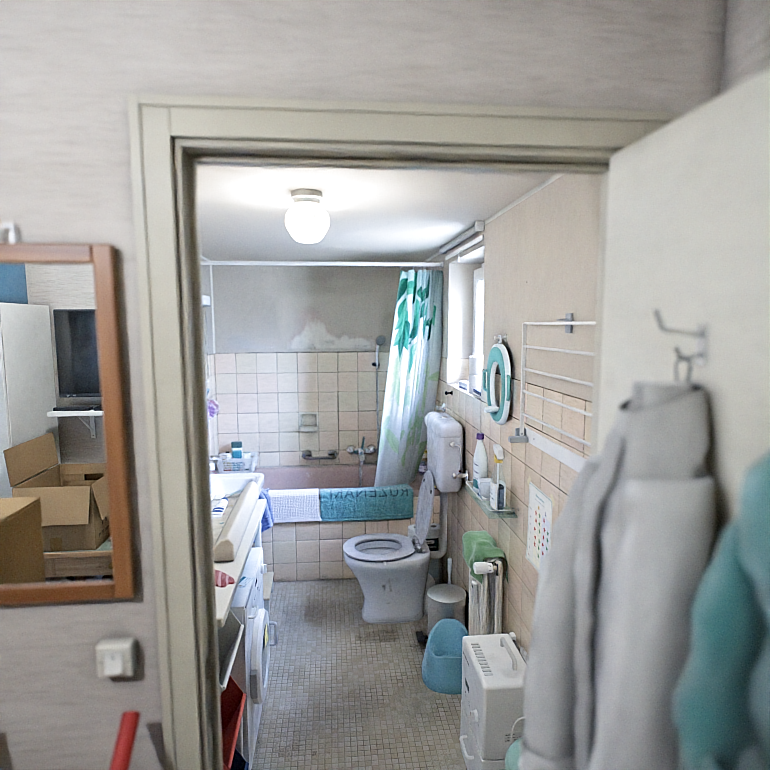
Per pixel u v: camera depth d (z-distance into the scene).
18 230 0.899
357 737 2.239
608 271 0.977
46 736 1.005
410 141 0.931
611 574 0.720
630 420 0.723
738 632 0.538
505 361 2.119
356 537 3.257
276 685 2.563
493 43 0.936
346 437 4.224
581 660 0.779
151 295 0.920
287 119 0.907
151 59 0.888
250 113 0.901
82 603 0.982
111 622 0.991
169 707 1.004
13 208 0.895
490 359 2.295
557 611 0.843
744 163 0.667
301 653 2.811
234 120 0.900
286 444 4.186
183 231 0.925
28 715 0.997
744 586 0.530
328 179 1.749
